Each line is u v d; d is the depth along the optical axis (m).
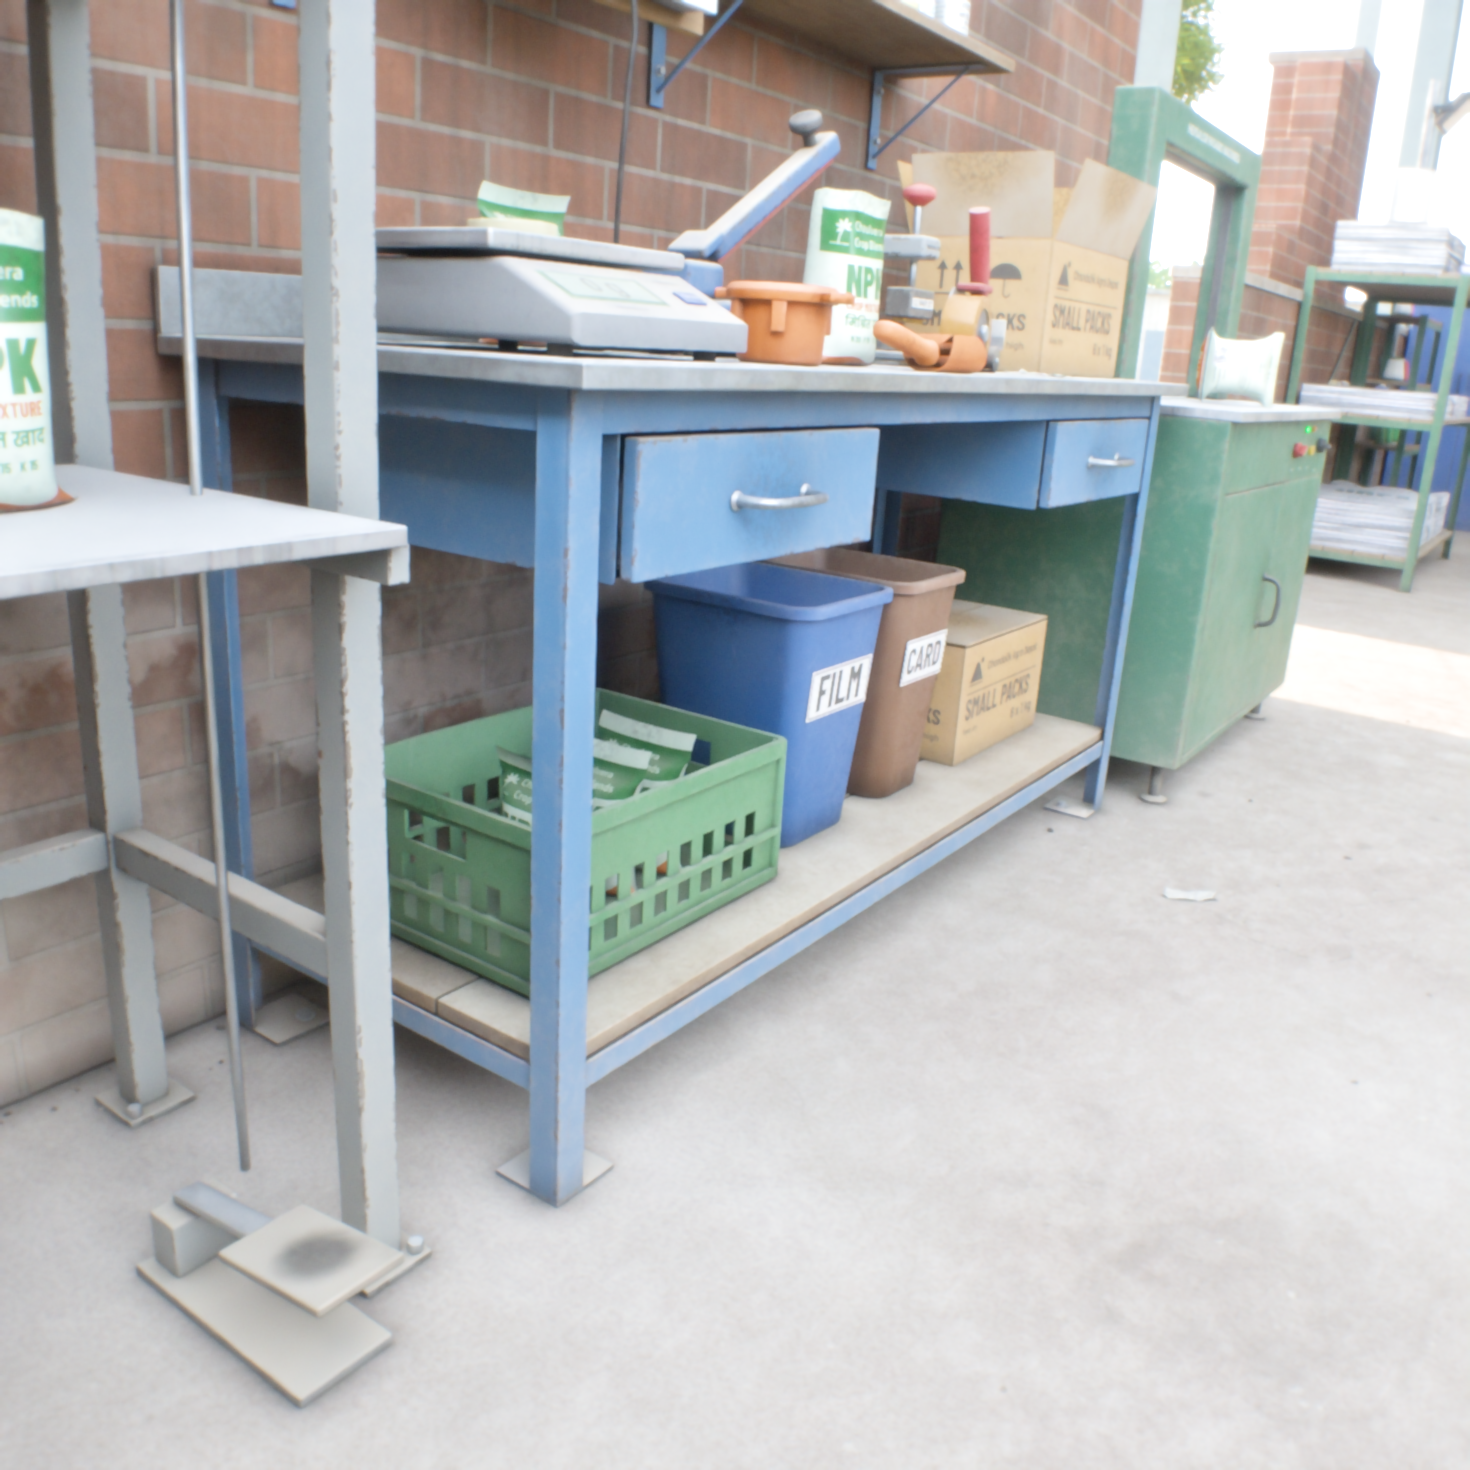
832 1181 1.360
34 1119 1.364
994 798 2.083
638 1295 1.177
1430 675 3.914
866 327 1.567
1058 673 2.622
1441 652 4.268
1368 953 1.973
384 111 1.502
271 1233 1.078
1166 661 2.485
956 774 2.173
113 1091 1.413
